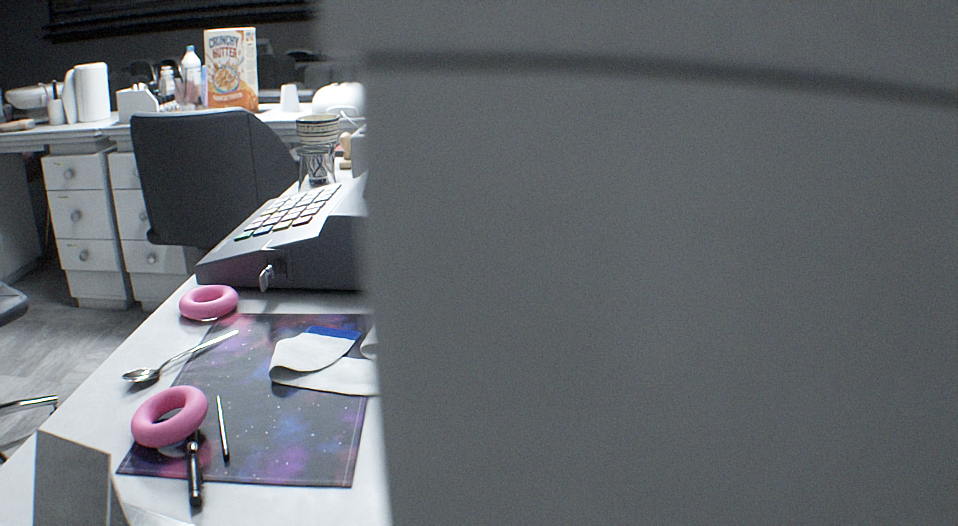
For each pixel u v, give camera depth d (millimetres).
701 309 103
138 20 5658
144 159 1794
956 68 86
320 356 643
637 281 101
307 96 2401
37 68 5827
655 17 86
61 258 2273
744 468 115
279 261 780
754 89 89
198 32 5719
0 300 1359
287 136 2119
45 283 2606
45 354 2027
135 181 2152
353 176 1193
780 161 93
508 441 113
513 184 96
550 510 119
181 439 490
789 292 101
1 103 2496
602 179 95
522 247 99
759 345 105
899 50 86
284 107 2187
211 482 464
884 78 88
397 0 86
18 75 5852
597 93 91
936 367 106
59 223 2218
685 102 91
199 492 438
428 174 96
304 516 438
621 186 95
